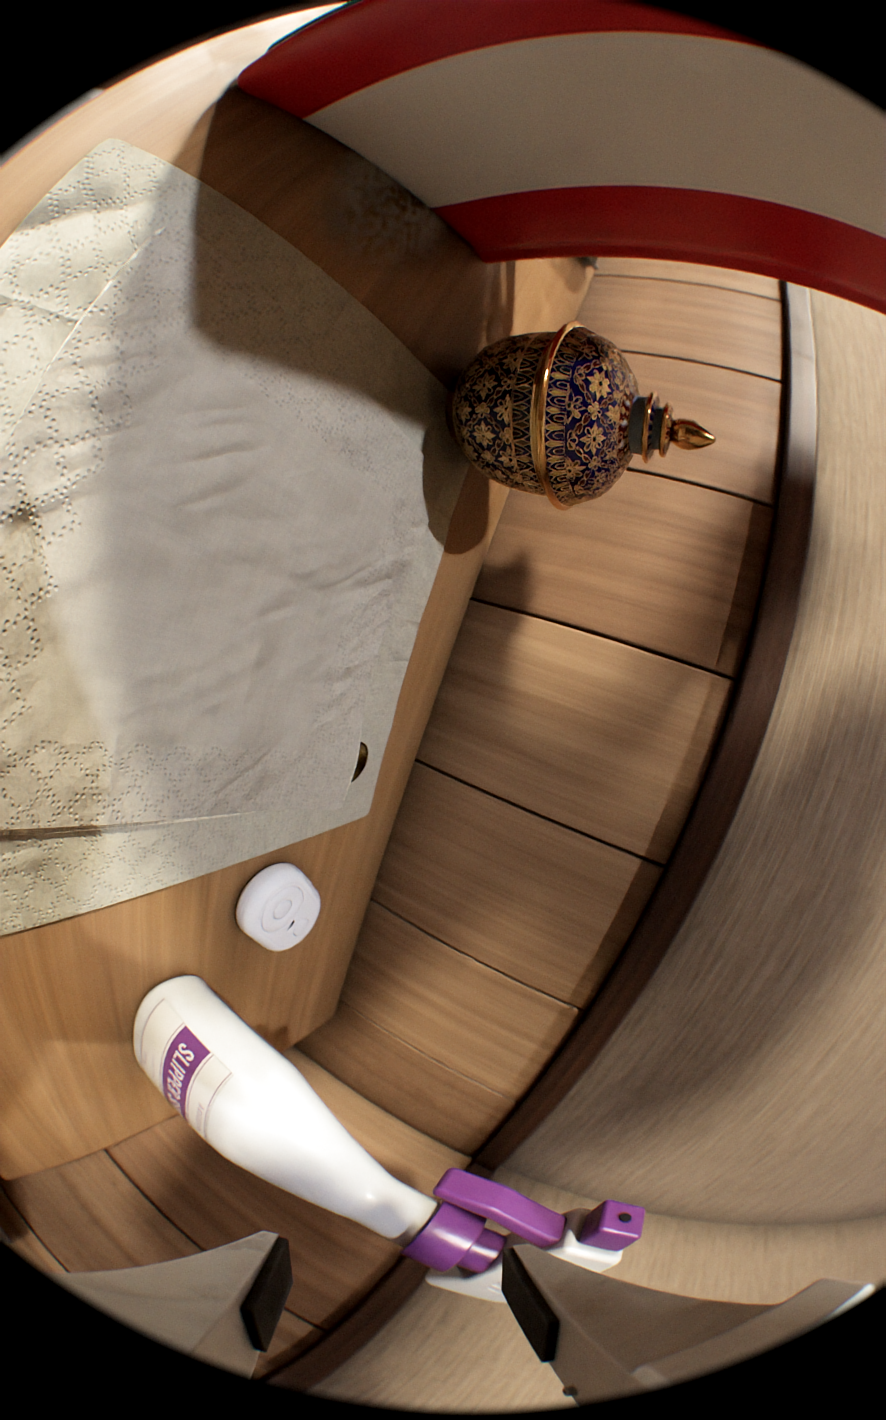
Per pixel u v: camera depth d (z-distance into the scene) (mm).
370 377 132
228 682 129
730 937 199
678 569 222
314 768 176
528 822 245
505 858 248
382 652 203
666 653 222
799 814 192
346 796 215
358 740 192
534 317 204
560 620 246
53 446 55
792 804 194
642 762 223
